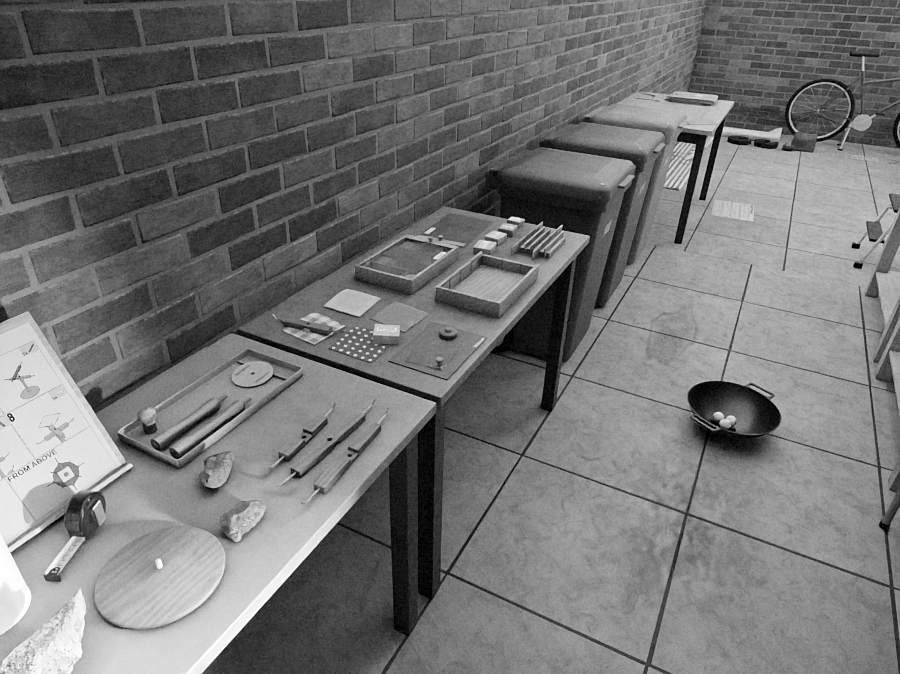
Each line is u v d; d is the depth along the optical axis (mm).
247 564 980
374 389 1393
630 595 1838
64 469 1067
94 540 1011
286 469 1165
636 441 2441
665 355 2999
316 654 1651
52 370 1079
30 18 1013
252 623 1722
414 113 2133
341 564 1899
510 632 1723
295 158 1665
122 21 1150
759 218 4741
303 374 1434
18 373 1037
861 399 2735
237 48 1397
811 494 2221
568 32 3281
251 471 1158
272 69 1510
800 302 3533
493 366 2868
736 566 1940
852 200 5203
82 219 1181
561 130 3240
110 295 1278
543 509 2119
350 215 1959
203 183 1410
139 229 1297
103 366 1304
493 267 1967
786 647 1711
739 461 2359
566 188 2423
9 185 1049
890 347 2787
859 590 1879
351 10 1708
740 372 2888
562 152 2748
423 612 1770
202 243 1455
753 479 2277
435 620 1747
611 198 2425
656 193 3733
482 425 2498
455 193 2579
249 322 1632
